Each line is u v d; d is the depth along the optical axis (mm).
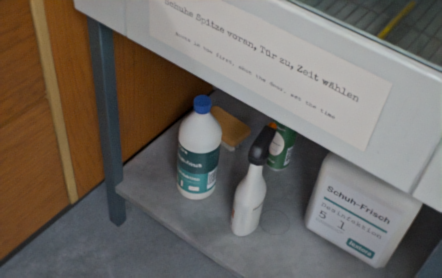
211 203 1186
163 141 1298
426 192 630
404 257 1134
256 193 1049
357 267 1108
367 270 1105
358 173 984
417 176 625
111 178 1176
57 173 1107
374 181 973
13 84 880
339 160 1000
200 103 1020
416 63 549
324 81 626
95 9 816
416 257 1136
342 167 994
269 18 623
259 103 716
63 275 1212
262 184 1059
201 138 1050
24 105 926
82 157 1151
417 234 1177
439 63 814
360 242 1074
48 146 1038
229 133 1283
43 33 877
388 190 964
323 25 584
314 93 646
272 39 638
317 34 595
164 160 1258
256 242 1128
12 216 1055
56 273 1214
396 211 966
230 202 1192
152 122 1325
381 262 1080
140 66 1158
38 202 1103
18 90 896
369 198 986
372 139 634
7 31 814
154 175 1225
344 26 583
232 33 671
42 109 970
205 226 1144
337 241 1114
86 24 951
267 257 1106
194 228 1139
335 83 618
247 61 684
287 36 621
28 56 876
